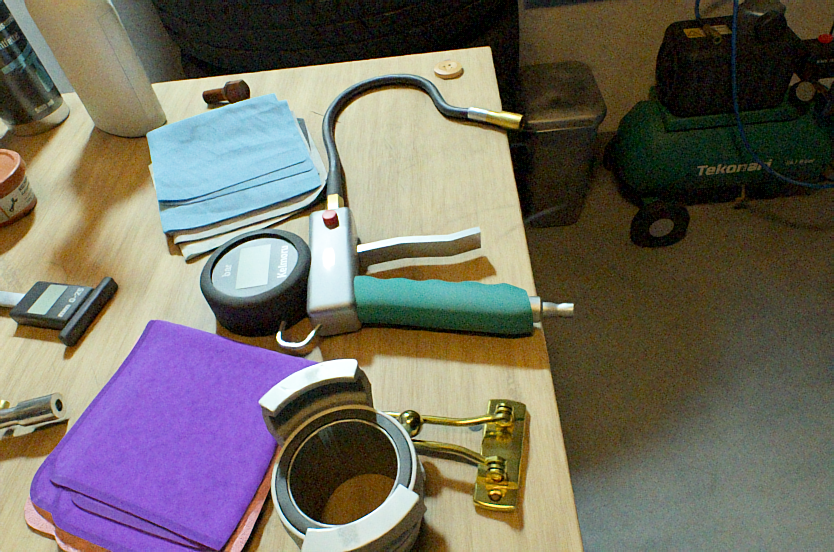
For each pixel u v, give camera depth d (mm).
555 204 1660
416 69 642
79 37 530
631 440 1262
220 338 393
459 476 326
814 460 1191
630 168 1559
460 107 560
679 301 1498
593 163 1901
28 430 379
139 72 576
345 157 545
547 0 1525
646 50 1626
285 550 309
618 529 1143
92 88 572
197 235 482
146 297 449
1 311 456
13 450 370
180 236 479
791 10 1549
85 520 323
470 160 521
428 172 515
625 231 1687
